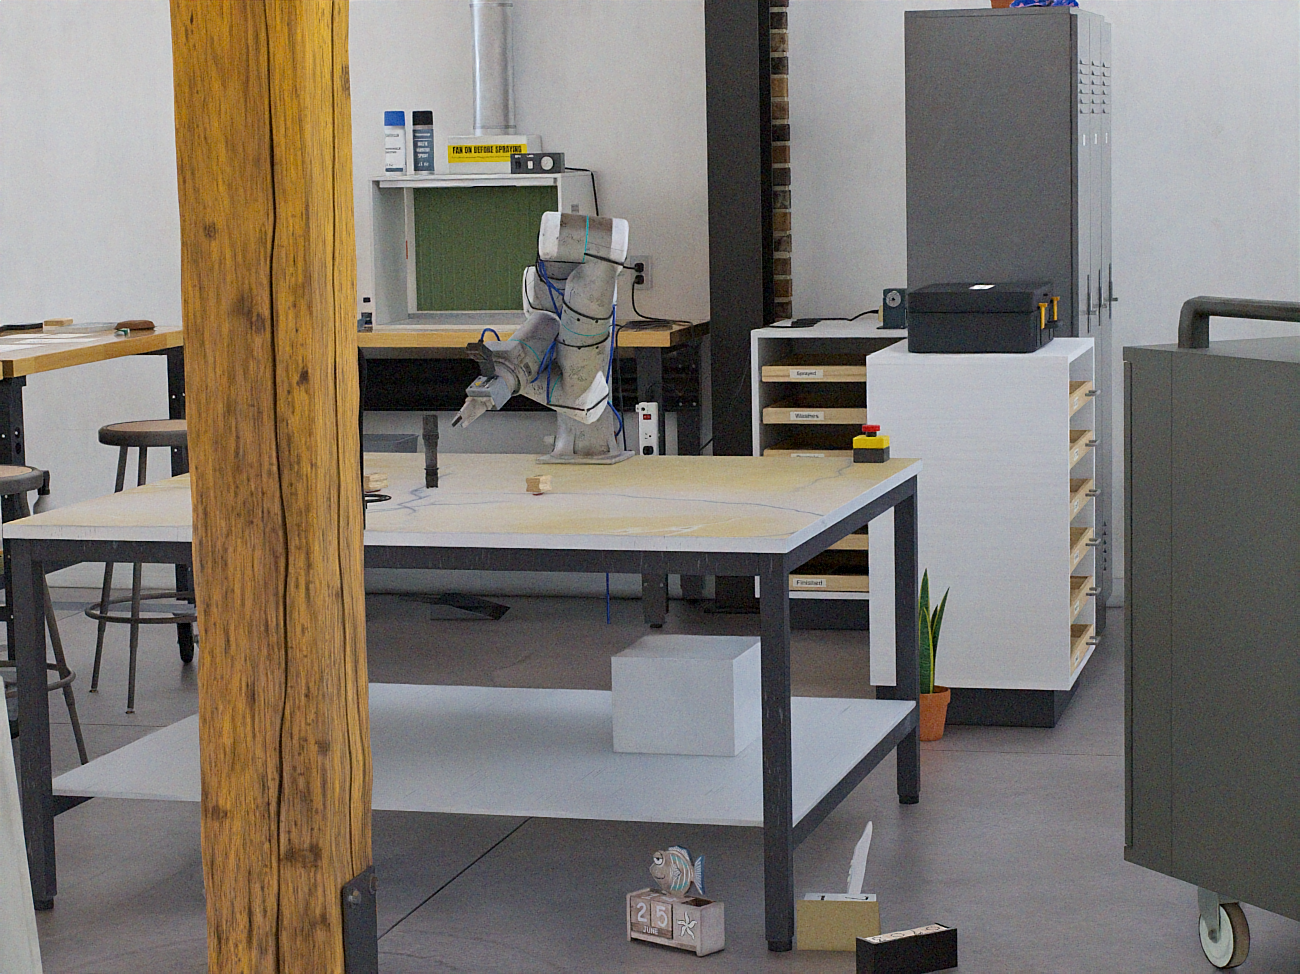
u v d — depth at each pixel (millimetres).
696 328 9347
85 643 9104
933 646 7428
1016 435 7459
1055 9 7963
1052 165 8014
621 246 6324
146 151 9996
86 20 9992
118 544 5824
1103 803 6702
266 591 5083
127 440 7972
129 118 9997
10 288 10174
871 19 9357
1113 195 9240
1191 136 9162
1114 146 9222
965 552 7526
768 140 9416
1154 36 9153
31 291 10157
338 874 5160
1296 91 9071
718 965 5475
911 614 6681
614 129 9598
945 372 7484
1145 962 5437
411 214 9666
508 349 6424
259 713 5112
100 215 10063
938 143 8081
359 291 9872
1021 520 7482
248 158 5000
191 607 8631
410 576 9935
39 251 10132
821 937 5556
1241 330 9195
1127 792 5477
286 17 4953
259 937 5164
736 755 6160
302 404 5026
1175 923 5695
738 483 6288
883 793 6848
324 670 5094
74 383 10159
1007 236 8066
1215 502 5180
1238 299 5187
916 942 5379
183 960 5582
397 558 5669
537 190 9557
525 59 9642
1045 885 5997
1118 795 6778
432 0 9694
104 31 9981
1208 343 5312
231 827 5149
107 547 5831
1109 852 6255
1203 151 9159
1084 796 6775
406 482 6429
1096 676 8225
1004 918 5756
